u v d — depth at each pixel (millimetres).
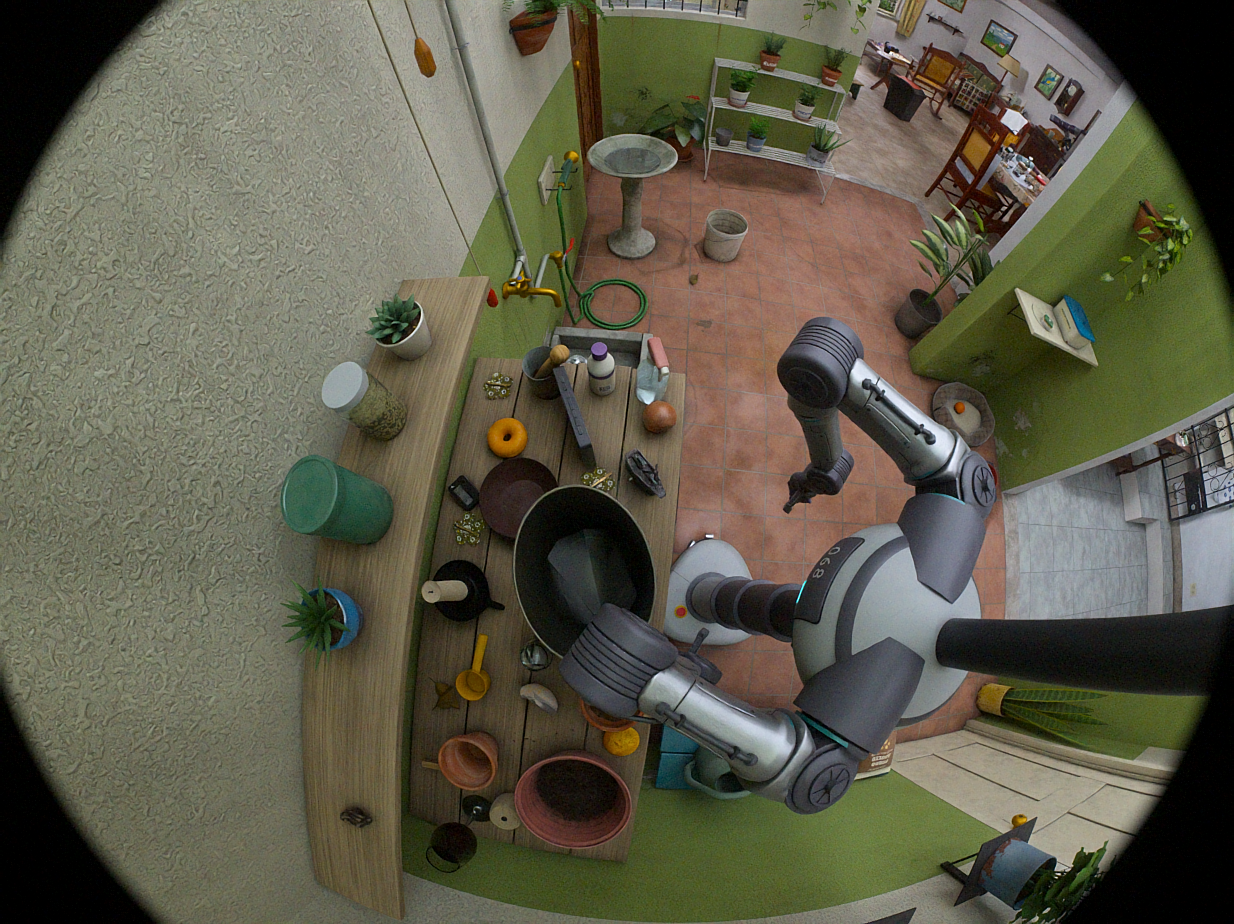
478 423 958
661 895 538
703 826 829
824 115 1945
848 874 520
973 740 1162
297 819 358
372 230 517
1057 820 377
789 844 698
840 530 1682
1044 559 1536
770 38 1433
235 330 318
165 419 245
